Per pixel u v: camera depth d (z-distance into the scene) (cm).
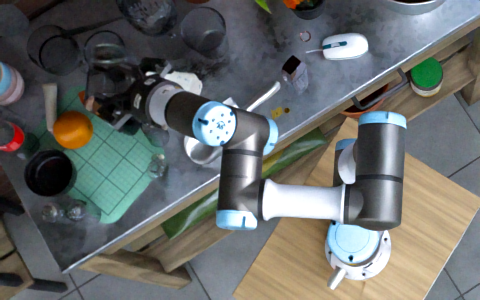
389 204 133.4
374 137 135.0
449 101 260.6
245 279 173.3
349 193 134.1
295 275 173.5
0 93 163.8
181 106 130.5
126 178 168.6
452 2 175.6
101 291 250.1
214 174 169.1
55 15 175.1
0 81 162.0
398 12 174.3
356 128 179.0
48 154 167.1
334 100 171.9
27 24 165.7
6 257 222.0
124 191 168.1
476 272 251.2
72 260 166.0
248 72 172.9
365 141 135.5
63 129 163.2
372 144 134.8
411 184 176.9
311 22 174.8
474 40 212.2
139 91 136.6
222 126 129.3
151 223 178.5
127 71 147.6
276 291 172.9
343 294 172.8
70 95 171.6
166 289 250.2
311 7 168.8
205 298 249.8
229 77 172.7
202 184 168.7
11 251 223.0
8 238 222.9
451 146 258.1
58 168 168.3
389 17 175.0
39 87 172.3
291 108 171.5
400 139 136.3
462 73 233.3
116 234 166.9
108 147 169.7
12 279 215.1
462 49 236.5
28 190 168.5
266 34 174.4
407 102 231.9
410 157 177.9
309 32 174.4
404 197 176.4
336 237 154.3
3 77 162.4
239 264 251.6
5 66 164.1
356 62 173.3
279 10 175.3
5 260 221.8
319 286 173.1
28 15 173.9
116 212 167.4
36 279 230.5
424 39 174.2
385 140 134.8
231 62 173.3
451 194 176.5
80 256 166.1
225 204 133.5
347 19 175.0
